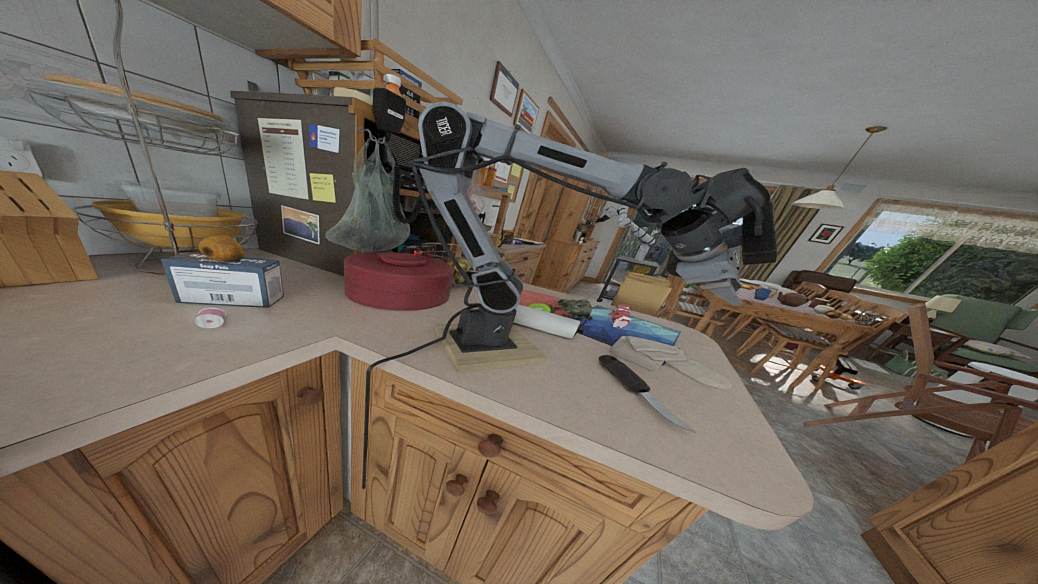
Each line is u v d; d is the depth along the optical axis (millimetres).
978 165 2406
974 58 1293
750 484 319
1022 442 809
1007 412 1234
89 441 273
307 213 732
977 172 2554
